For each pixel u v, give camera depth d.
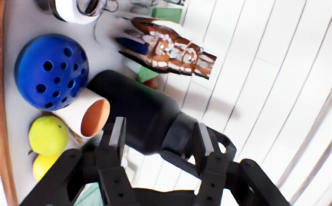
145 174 0.839
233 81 0.599
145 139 0.417
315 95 0.508
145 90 0.458
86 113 0.455
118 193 0.099
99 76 0.476
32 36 0.307
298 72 0.515
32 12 0.288
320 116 0.513
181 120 0.427
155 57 0.359
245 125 0.616
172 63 0.359
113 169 0.113
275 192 0.112
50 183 0.104
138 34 0.365
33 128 0.349
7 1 0.247
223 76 0.608
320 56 0.480
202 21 0.593
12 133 0.341
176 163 0.403
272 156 0.601
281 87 0.544
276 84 0.548
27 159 0.394
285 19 0.496
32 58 0.278
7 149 0.307
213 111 0.649
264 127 0.592
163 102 0.435
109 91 0.452
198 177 0.391
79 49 0.325
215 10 0.569
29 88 0.285
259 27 0.530
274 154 0.597
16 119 0.339
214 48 0.599
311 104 0.518
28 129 0.371
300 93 0.526
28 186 0.420
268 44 0.532
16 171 0.377
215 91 0.630
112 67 0.523
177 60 0.353
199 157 0.153
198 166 0.153
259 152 0.616
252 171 0.126
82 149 0.551
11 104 0.320
